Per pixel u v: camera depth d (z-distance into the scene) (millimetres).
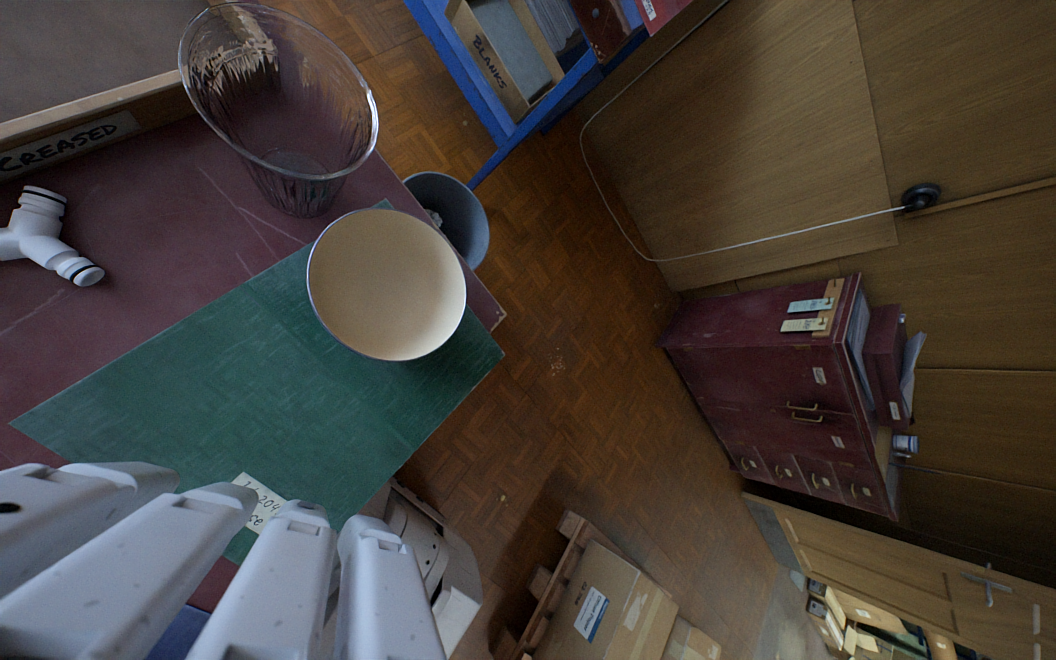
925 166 1059
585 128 1578
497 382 1276
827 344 1221
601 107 1481
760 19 1041
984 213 1053
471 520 1201
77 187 223
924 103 975
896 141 1059
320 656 563
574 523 1369
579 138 1559
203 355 254
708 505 2120
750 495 2316
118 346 231
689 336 1724
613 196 1683
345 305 294
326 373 300
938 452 1711
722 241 1583
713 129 1302
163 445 241
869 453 1442
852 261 1356
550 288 1436
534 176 1403
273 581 51
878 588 2069
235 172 269
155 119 237
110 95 209
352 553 76
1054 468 1440
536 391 1379
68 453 217
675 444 1932
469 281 383
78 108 201
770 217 1401
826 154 1170
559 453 1440
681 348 1702
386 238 297
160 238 244
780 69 1091
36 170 212
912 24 897
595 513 1553
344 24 1010
